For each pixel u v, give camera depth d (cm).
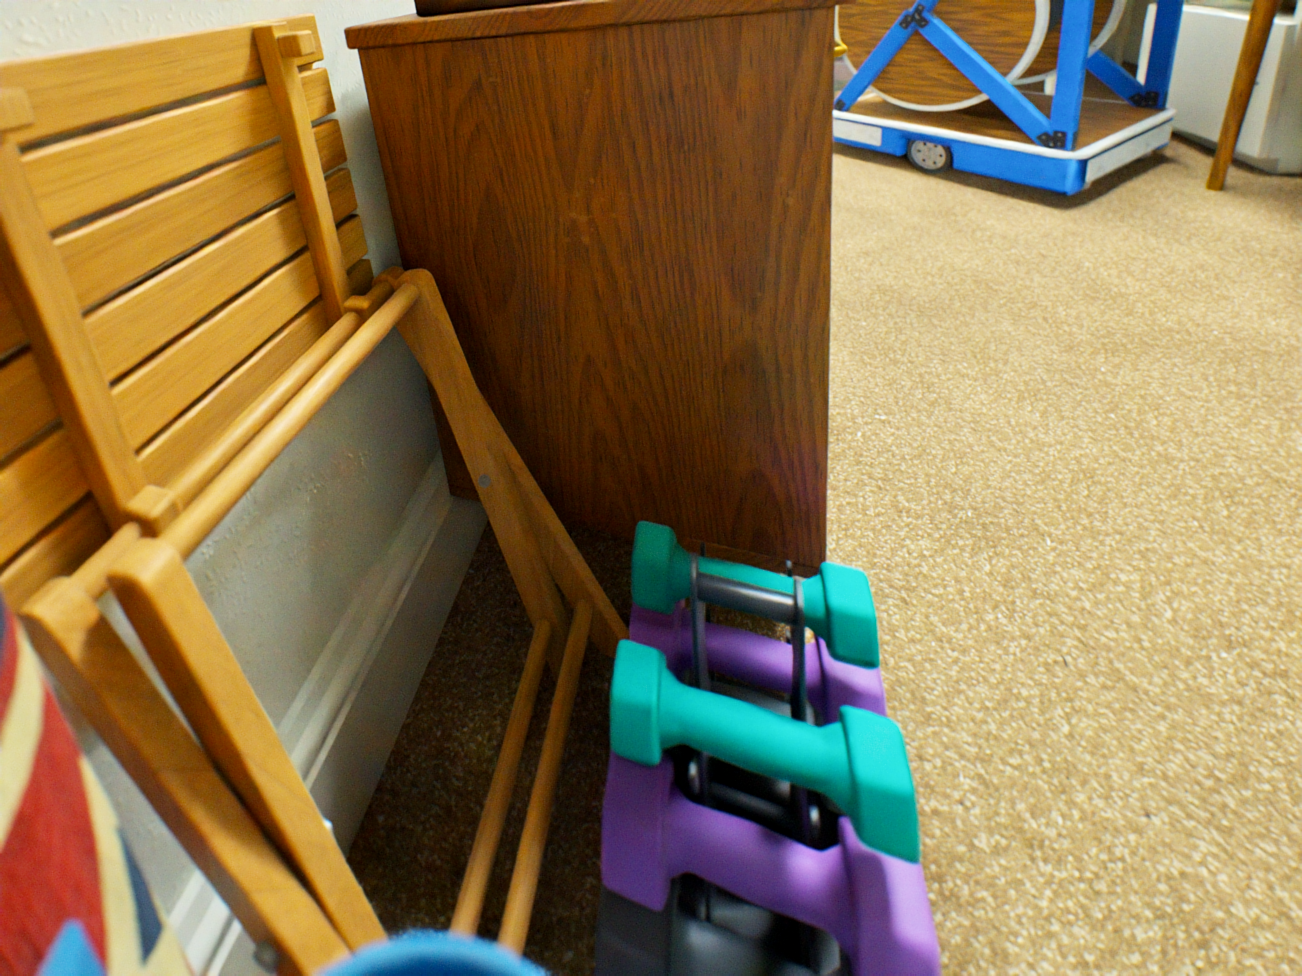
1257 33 127.0
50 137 31.8
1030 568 64.6
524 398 58.3
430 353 51.9
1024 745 51.0
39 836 16.0
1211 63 154.2
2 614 17.2
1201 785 47.4
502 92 48.9
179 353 37.3
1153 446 77.0
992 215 141.0
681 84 43.5
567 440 58.0
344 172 53.6
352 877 31.7
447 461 65.0
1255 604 58.8
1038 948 41.0
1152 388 86.0
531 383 57.4
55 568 30.2
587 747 54.7
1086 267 116.3
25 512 29.1
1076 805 47.3
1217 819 45.6
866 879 32.2
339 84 55.3
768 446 50.3
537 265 52.9
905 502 73.9
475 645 64.3
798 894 33.3
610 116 46.2
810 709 48.1
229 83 41.7
